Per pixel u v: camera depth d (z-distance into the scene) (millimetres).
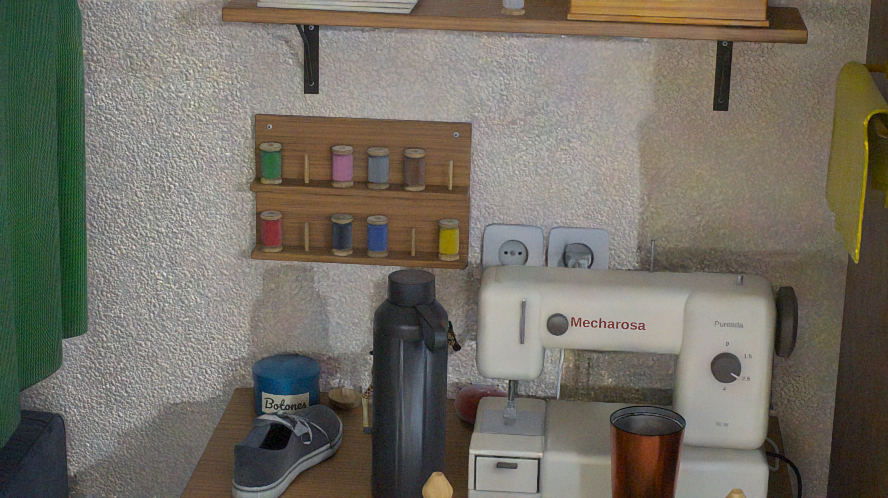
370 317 2663
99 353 2716
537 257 2606
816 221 2566
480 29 2373
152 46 2573
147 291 2681
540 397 2677
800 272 2589
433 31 2533
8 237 2195
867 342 2339
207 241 2650
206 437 2741
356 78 2561
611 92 2537
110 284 2682
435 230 2603
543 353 2337
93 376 2728
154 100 2595
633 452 2199
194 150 2612
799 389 2640
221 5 2547
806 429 2657
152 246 2660
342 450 2496
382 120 2564
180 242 2654
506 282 2320
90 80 2595
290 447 2362
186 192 2631
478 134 2570
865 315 2367
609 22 2358
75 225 2511
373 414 2308
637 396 2664
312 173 2593
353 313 2664
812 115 2522
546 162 2574
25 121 2260
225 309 2679
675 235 2589
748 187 2560
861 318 2401
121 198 2642
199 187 2627
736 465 2304
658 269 2605
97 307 2695
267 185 2563
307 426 2423
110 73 2589
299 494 2367
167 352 2706
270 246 2599
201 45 2566
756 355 2292
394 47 2544
